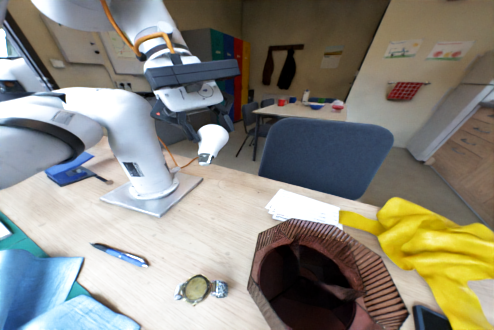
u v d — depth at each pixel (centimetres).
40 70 143.6
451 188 158.8
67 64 156.5
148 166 37.9
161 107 26.4
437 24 173.6
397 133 245.0
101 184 49.9
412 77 204.3
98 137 27.2
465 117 167.5
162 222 37.3
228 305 23.9
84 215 38.8
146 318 22.5
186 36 237.9
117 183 50.5
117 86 195.1
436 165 191.5
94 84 178.5
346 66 308.9
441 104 204.2
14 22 125.1
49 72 149.0
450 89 191.2
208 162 28.6
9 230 34.4
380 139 49.9
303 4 285.0
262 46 348.1
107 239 33.2
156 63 24.4
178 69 20.3
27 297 24.0
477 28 164.9
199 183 51.3
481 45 169.7
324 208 41.9
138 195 43.1
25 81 237.6
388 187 158.3
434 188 158.2
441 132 182.6
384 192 151.1
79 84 168.5
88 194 45.6
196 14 249.0
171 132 237.3
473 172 136.8
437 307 24.2
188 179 51.1
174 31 24.4
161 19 23.2
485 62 162.6
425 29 178.8
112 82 191.4
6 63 233.1
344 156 56.2
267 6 306.9
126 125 30.1
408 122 231.9
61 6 19.7
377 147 51.3
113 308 23.4
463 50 176.2
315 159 60.4
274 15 310.1
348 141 53.3
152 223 37.0
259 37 340.9
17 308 22.8
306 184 67.3
